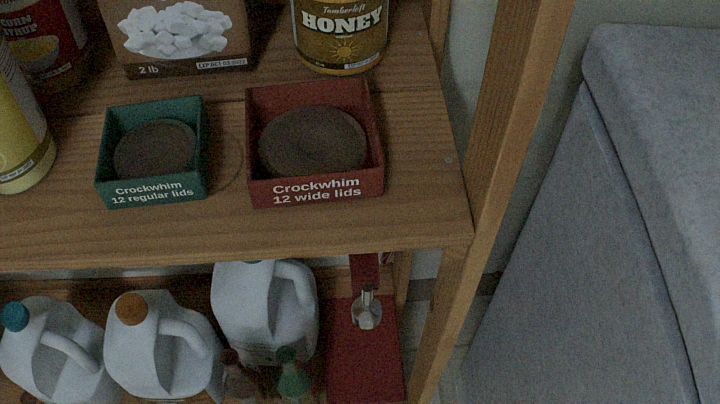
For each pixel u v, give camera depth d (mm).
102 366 861
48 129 454
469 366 947
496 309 769
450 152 476
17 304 728
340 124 477
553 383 559
